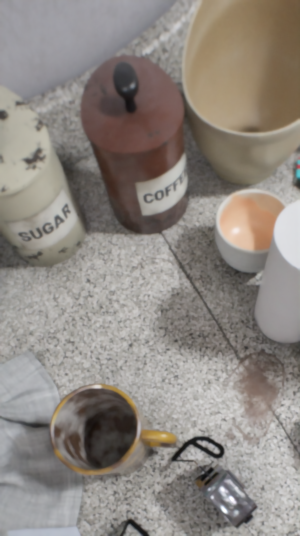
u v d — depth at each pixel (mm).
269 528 381
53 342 437
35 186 348
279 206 400
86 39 430
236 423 407
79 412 356
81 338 437
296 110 442
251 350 426
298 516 383
